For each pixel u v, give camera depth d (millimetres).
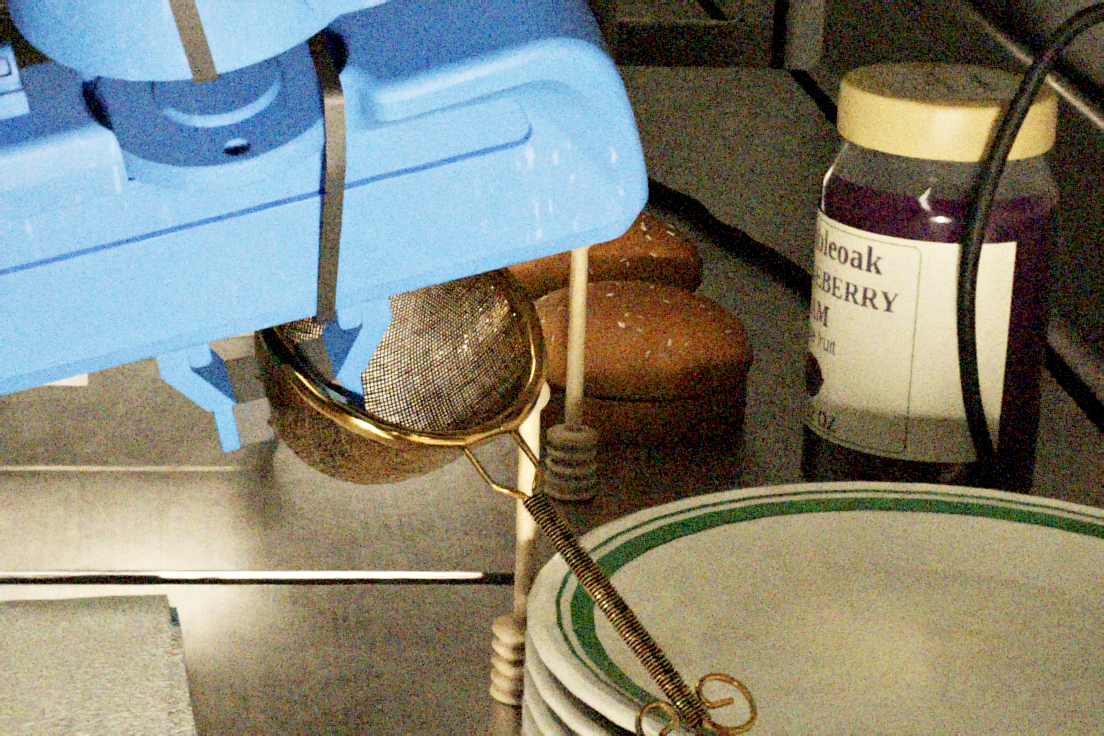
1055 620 973
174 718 983
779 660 933
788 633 953
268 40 697
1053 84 1486
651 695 882
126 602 1072
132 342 775
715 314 1307
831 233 1183
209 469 1224
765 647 942
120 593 1099
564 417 1285
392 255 779
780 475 1250
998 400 1180
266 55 699
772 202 1672
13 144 732
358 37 748
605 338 1277
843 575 1002
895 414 1178
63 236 752
